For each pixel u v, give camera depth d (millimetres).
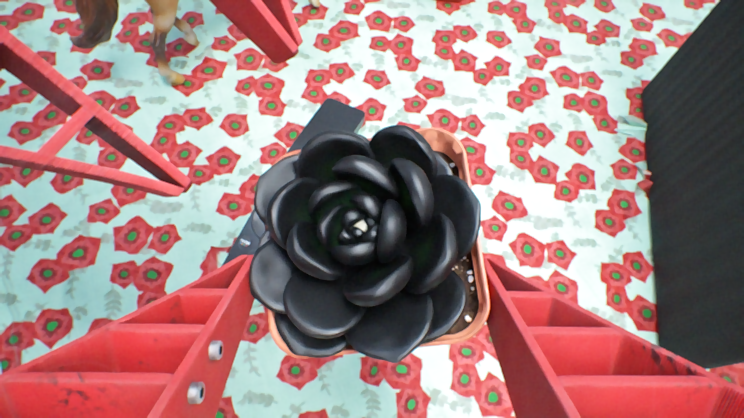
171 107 371
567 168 367
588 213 350
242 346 293
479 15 437
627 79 412
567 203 352
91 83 377
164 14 322
